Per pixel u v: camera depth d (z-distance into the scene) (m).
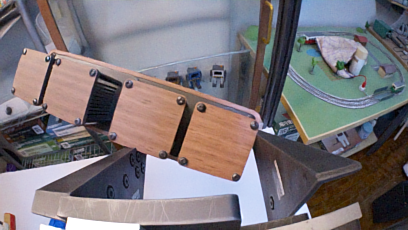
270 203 0.105
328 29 0.939
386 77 0.688
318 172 0.055
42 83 0.131
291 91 0.662
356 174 1.117
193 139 0.134
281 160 0.087
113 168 0.095
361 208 0.963
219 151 0.134
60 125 0.750
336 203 1.027
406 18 0.932
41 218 0.421
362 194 1.020
